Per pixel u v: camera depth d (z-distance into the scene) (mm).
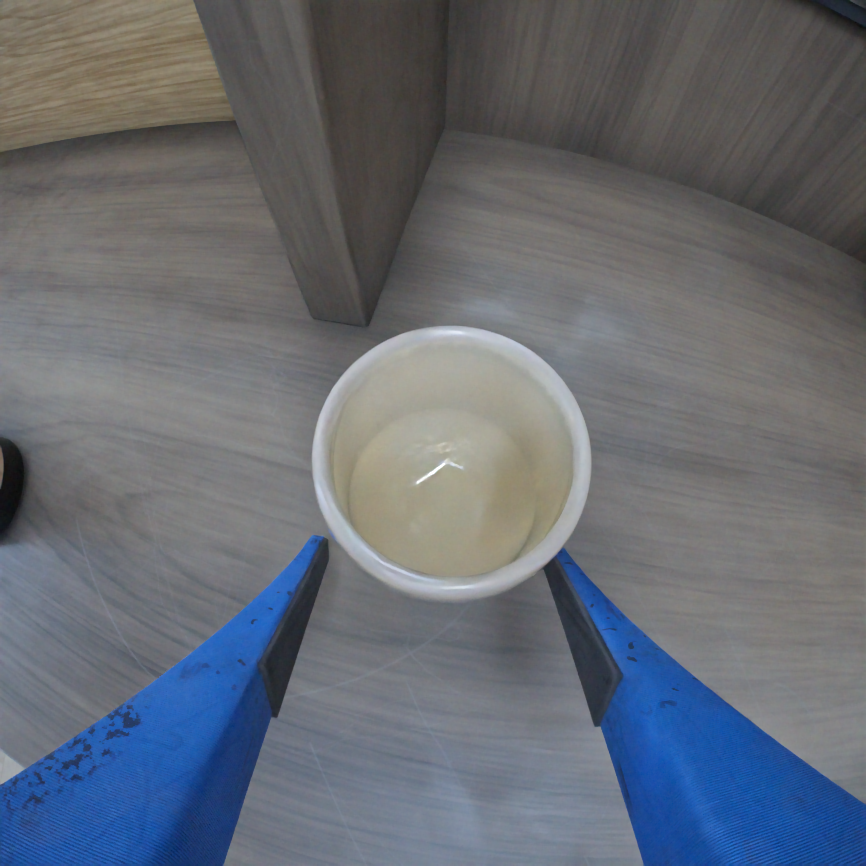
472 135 249
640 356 187
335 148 103
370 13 92
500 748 130
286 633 74
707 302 200
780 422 175
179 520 160
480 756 129
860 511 157
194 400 179
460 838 116
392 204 177
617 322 194
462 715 135
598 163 241
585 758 127
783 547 153
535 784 124
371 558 75
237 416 177
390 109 137
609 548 156
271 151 105
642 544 156
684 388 181
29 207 245
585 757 127
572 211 222
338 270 155
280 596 81
